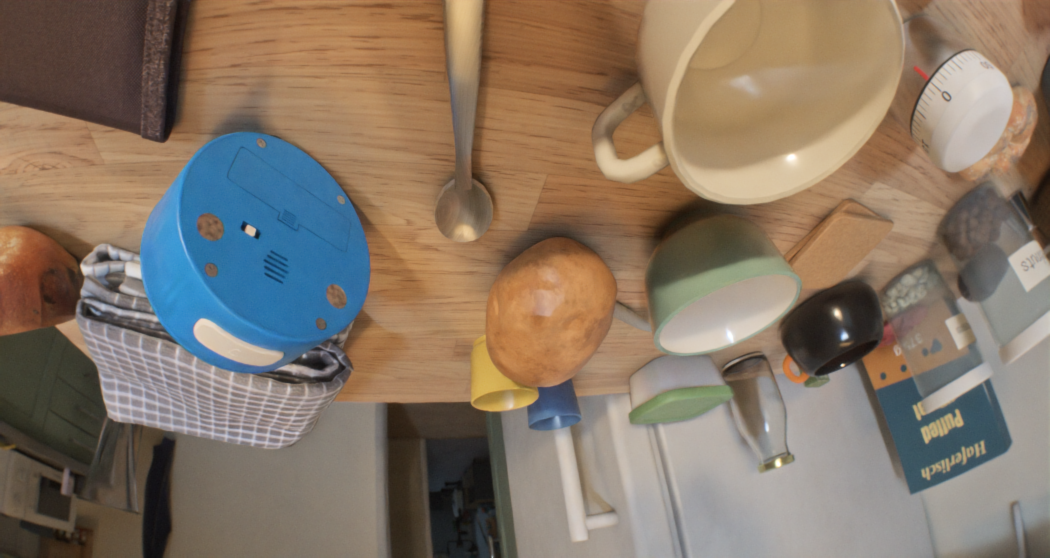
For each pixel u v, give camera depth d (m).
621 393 0.513
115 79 0.103
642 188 0.213
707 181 0.132
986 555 0.314
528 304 0.204
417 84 0.152
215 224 0.116
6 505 0.674
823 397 0.574
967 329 0.274
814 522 0.442
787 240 0.268
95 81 0.101
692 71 0.148
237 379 0.197
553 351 0.218
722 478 0.466
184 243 0.104
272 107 0.148
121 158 0.147
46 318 0.144
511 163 0.191
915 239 0.292
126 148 0.143
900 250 0.305
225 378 0.194
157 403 0.231
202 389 0.207
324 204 0.166
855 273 0.328
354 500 2.121
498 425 1.473
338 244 0.165
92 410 1.210
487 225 0.210
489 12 0.131
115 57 0.097
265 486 2.030
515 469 0.907
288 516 1.969
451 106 0.149
